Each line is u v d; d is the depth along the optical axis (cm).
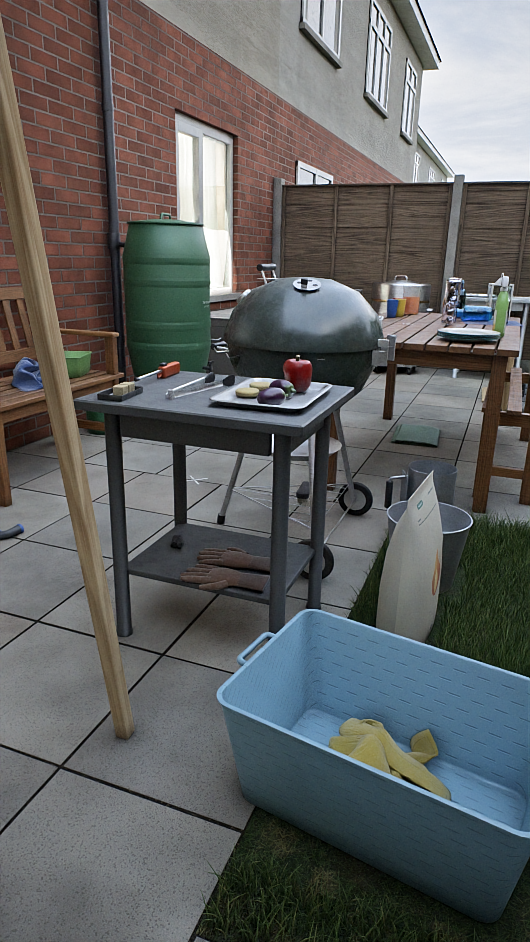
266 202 654.7
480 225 610.9
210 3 494.9
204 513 276.3
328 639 153.0
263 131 623.1
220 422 147.8
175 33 454.9
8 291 329.3
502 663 171.5
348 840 118.0
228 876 109.4
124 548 177.8
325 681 155.0
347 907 110.2
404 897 112.1
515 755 133.5
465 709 137.8
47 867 116.0
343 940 104.8
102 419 388.7
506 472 294.4
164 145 461.3
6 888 112.0
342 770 110.9
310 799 119.1
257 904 105.3
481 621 192.2
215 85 520.2
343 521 271.4
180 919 107.4
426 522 173.5
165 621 194.4
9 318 329.4
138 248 378.7
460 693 137.8
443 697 140.0
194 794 132.4
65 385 108.5
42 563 228.8
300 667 153.1
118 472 170.1
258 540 200.4
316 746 111.1
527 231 598.5
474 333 287.2
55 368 105.5
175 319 388.8
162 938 104.4
